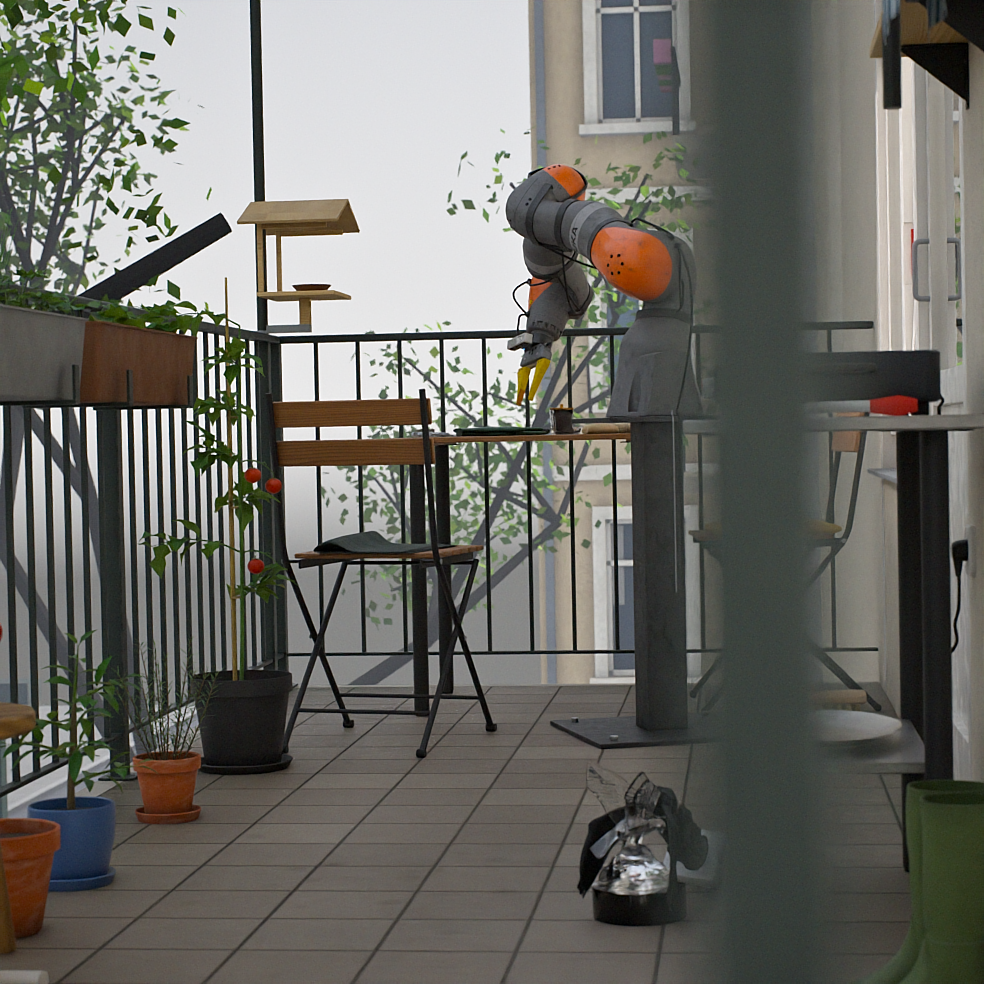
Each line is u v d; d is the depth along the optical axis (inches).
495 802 169.56
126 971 117.97
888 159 227.69
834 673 5.94
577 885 127.57
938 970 100.21
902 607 139.31
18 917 125.96
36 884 126.47
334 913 131.26
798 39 5.91
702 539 5.97
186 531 209.17
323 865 146.03
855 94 271.17
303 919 129.80
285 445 198.69
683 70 5.95
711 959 6.00
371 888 138.29
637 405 203.21
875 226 235.99
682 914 127.52
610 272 203.14
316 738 207.62
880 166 230.13
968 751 154.81
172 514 204.56
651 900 126.08
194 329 190.35
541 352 225.41
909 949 104.70
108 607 184.82
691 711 6.00
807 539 5.94
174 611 204.80
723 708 5.98
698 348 5.96
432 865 145.27
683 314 5.97
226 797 174.53
